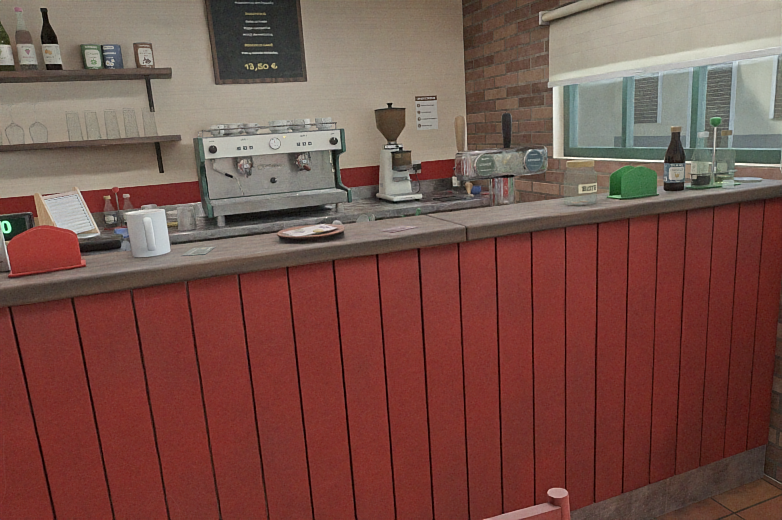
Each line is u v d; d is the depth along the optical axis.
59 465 1.241
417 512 1.600
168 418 1.307
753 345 1.988
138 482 1.308
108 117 3.124
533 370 1.660
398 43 3.629
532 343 1.646
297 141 3.026
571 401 1.731
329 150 3.173
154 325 1.261
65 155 3.083
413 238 1.392
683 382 1.889
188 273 1.218
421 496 1.596
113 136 3.149
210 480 1.369
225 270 1.245
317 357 1.411
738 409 2.014
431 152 3.842
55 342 1.196
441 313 1.514
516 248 1.563
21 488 1.221
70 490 1.258
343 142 3.104
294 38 3.372
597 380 1.752
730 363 1.957
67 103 3.044
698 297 1.844
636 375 1.807
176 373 1.296
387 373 1.489
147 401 1.284
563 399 1.717
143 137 2.964
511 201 1.805
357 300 1.422
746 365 1.988
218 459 1.367
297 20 3.361
